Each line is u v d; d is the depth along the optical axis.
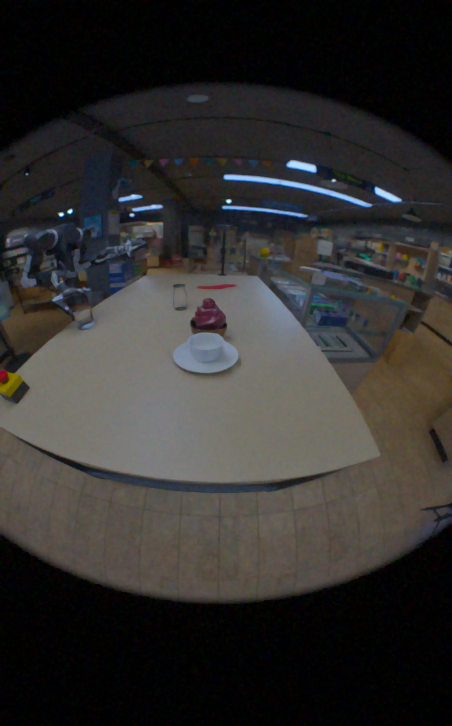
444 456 0.463
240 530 0.444
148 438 0.274
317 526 0.403
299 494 0.611
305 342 0.562
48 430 0.244
